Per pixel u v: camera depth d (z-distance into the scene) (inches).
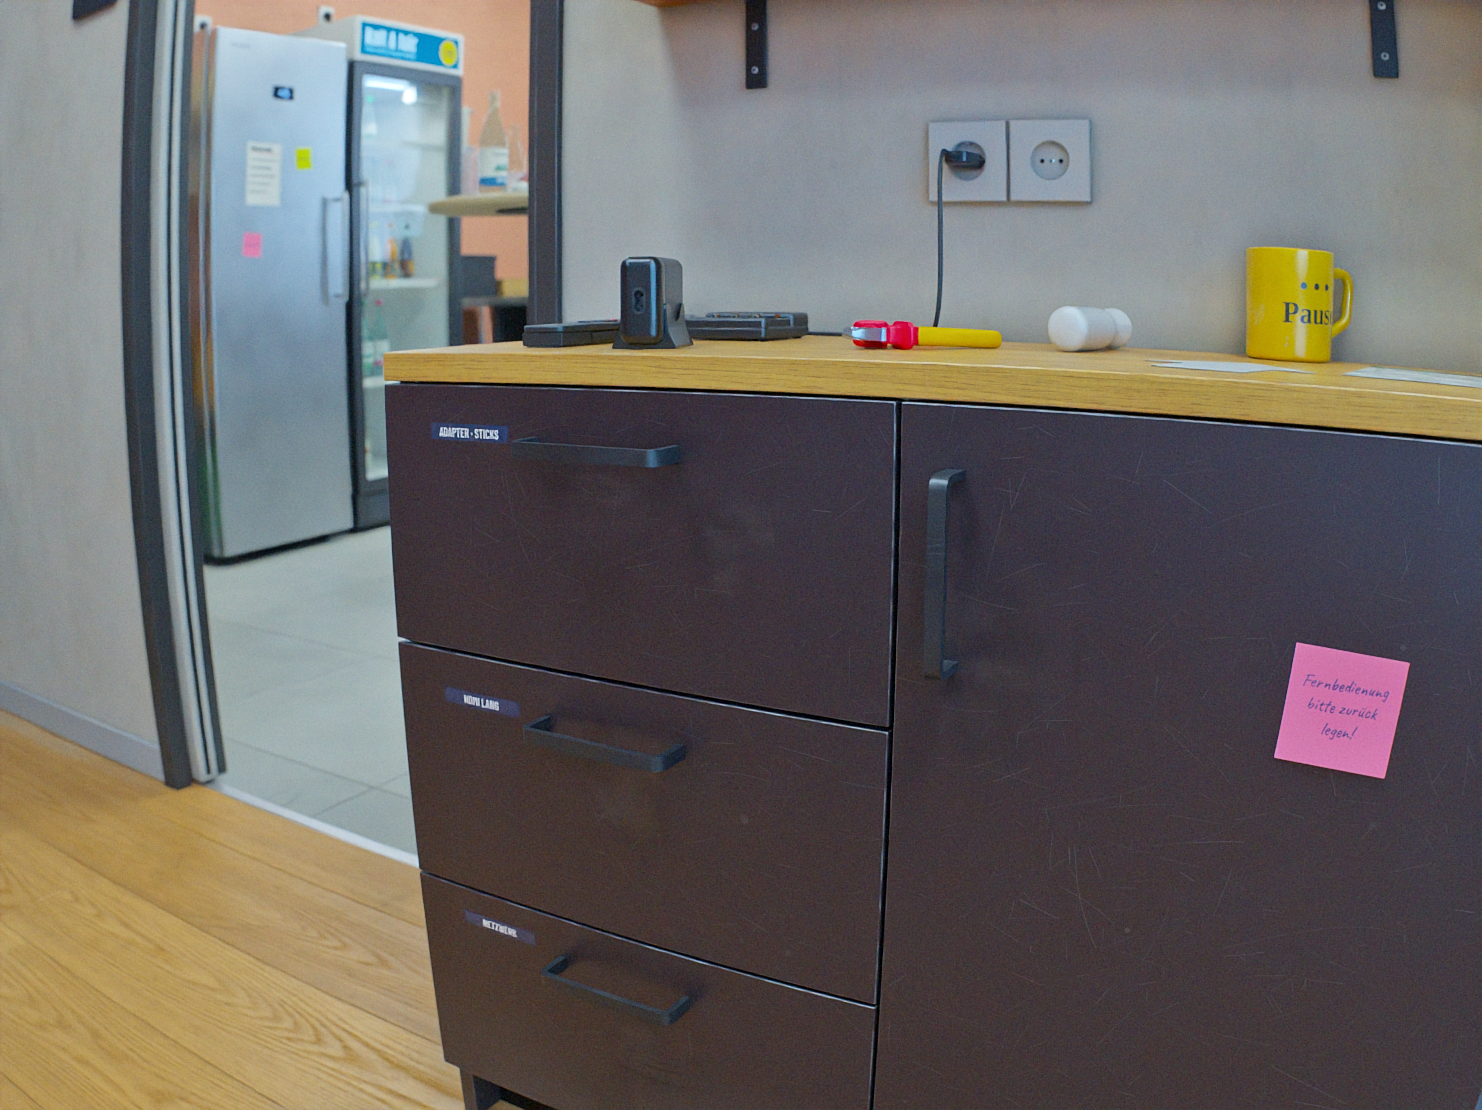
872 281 49.30
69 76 75.45
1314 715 27.91
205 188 141.27
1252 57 40.23
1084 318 38.41
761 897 36.84
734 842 36.97
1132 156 43.25
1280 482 27.54
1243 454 27.88
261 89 144.75
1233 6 40.15
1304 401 26.93
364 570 150.54
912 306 48.66
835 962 35.95
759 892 36.85
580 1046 41.95
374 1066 50.18
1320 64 39.02
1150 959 31.00
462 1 210.66
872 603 33.40
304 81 151.03
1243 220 41.66
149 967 56.45
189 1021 52.02
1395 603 26.53
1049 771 31.66
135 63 70.36
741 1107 38.82
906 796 33.86
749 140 50.82
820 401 33.14
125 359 74.69
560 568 38.40
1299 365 35.94
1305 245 40.68
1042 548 30.81
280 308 153.43
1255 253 38.37
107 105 73.24
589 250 55.66
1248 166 41.17
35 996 51.93
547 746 38.07
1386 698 26.93
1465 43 36.06
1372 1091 28.18
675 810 37.84
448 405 39.58
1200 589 28.94
